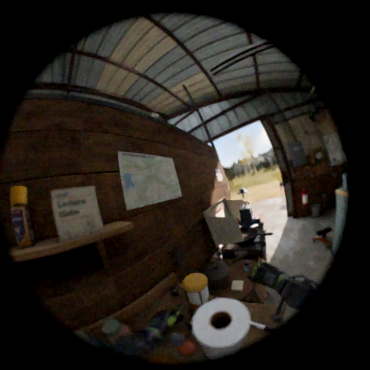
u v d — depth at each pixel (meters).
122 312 0.244
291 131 1.373
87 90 1.586
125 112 0.550
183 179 0.823
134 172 0.522
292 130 1.322
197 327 0.094
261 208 3.225
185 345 0.107
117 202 0.426
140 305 0.310
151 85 2.071
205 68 1.452
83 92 1.571
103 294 0.250
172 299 0.377
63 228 0.162
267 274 0.192
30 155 0.171
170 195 0.674
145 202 0.530
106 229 0.251
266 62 0.732
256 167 41.948
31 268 0.099
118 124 0.501
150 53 1.047
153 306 0.339
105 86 1.741
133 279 0.366
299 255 0.704
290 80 0.781
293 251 0.848
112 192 0.419
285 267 0.719
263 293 0.252
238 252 0.615
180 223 0.684
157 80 1.896
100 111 0.423
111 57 0.932
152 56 1.130
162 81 1.947
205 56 1.093
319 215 0.941
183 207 0.745
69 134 0.301
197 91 2.339
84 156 0.350
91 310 0.181
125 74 1.521
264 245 0.547
